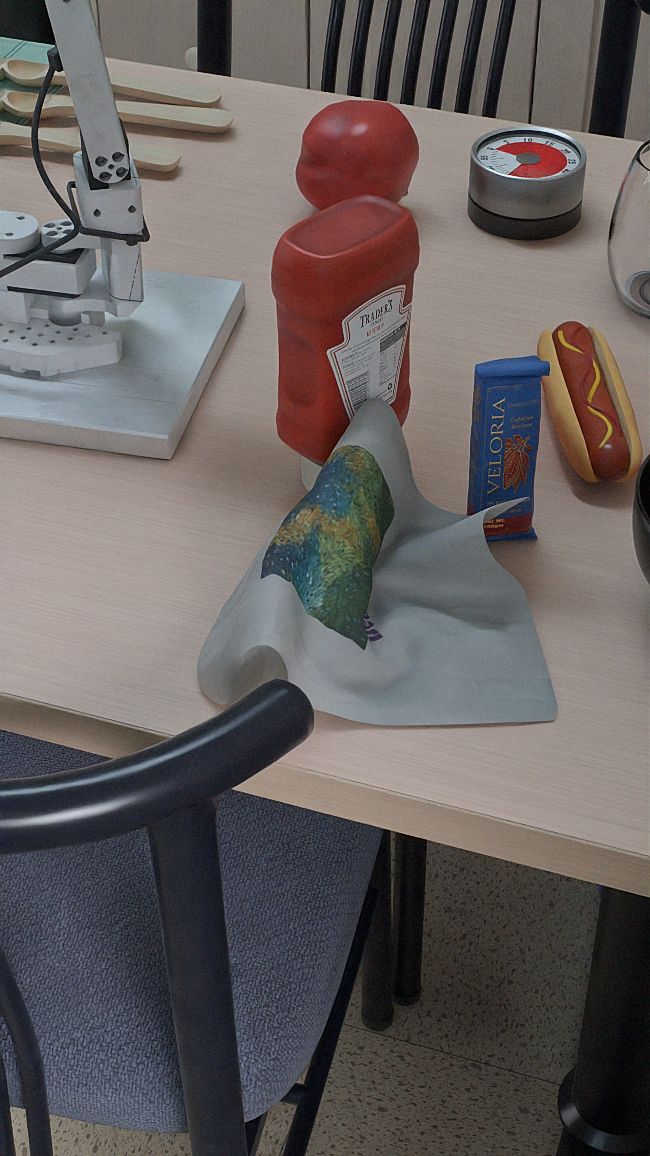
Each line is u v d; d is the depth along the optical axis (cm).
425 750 92.2
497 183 128.5
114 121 106.4
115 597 101.0
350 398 102.4
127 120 142.8
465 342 120.5
